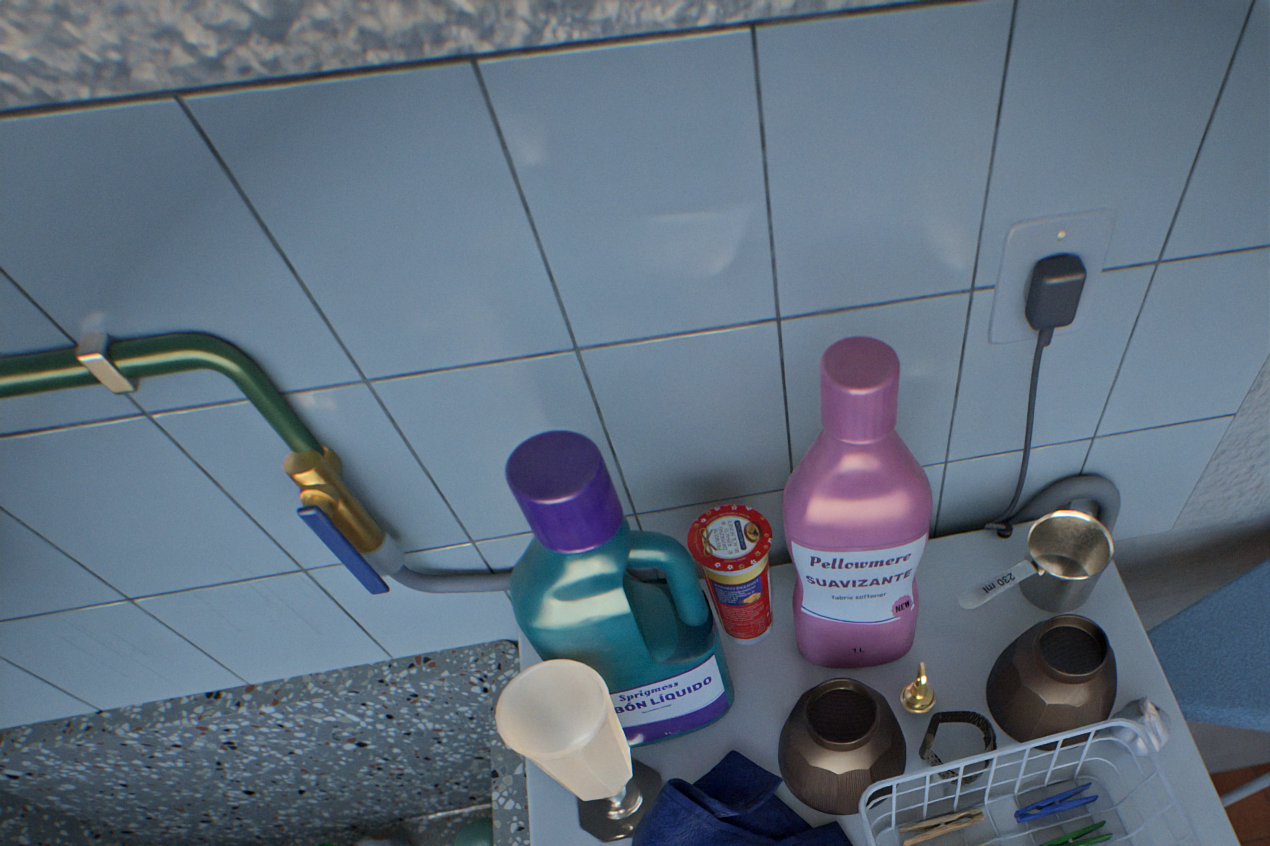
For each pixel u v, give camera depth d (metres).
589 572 0.442
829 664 0.644
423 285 0.449
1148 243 0.520
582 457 0.404
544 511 0.399
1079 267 0.503
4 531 0.536
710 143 0.415
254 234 0.409
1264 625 0.754
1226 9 0.409
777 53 0.386
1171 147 0.467
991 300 0.534
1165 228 0.513
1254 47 0.427
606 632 0.479
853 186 0.449
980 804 0.601
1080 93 0.430
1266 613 0.760
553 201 0.424
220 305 0.436
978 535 0.710
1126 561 0.865
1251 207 0.512
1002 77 0.416
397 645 0.730
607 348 0.507
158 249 0.406
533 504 0.396
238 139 0.373
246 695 0.731
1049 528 0.667
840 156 0.434
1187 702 0.722
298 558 0.611
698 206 0.442
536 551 0.451
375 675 0.738
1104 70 0.423
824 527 0.494
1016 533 0.711
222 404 0.489
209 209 0.395
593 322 0.490
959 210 0.474
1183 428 0.687
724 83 0.393
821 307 0.513
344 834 0.987
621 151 0.410
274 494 0.554
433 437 0.540
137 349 0.436
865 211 0.463
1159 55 0.422
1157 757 0.535
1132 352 0.600
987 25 0.393
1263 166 0.489
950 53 0.401
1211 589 0.960
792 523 0.502
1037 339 0.554
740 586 0.583
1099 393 0.630
